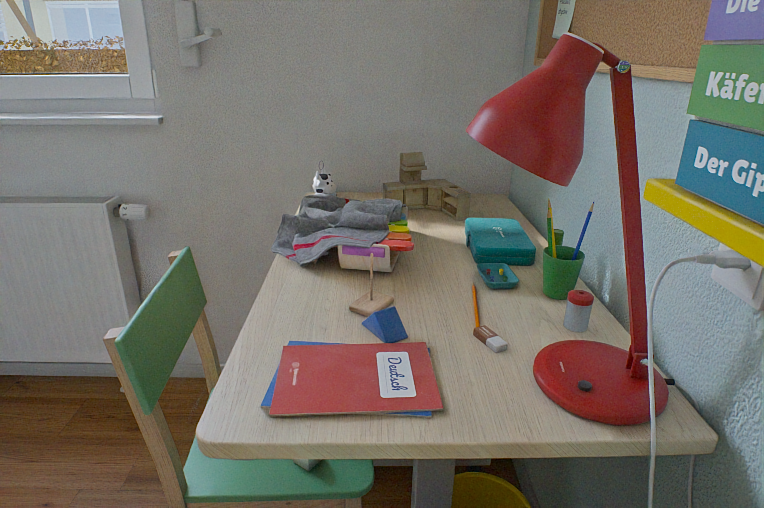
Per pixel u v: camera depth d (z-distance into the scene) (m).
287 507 0.854
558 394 0.611
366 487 0.852
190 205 1.545
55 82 1.461
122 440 1.482
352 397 0.615
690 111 0.348
